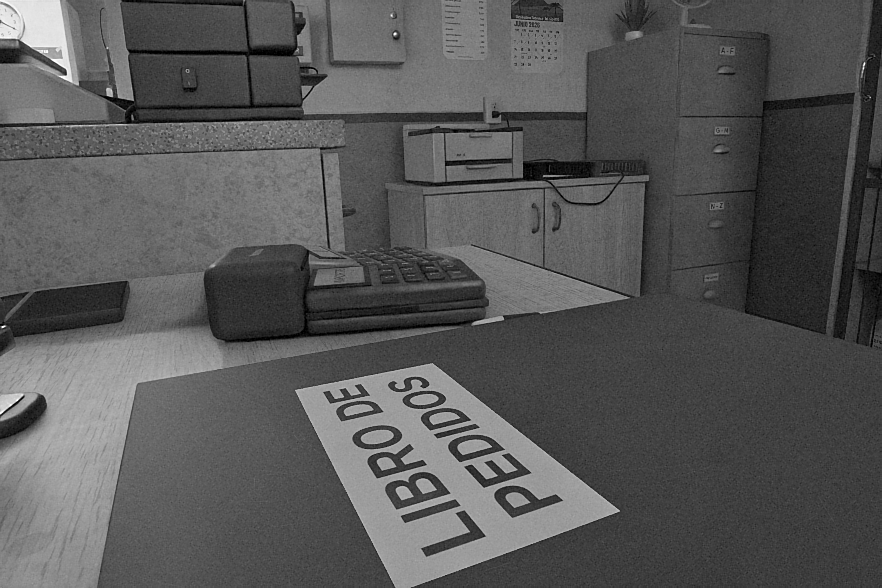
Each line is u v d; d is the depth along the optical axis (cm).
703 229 239.2
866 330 193.8
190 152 56.7
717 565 12.1
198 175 57.3
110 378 29.4
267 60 59.7
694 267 242.6
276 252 36.7
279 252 36.7
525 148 270.4
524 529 13.6
